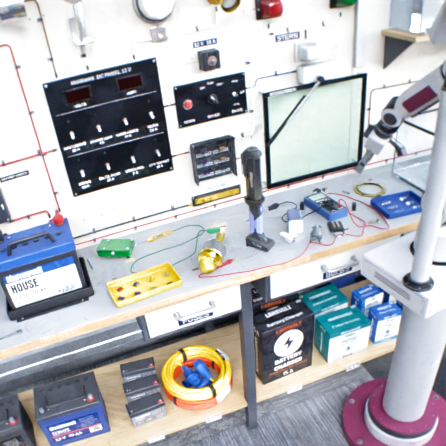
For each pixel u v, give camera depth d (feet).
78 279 4.987
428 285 4.313
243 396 6.618
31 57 4.470
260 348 6.335
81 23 4.184
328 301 7.027
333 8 4.999
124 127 5.140
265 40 5.045
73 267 4.887
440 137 3.453
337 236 5.267
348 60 5.456
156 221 5.962
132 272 5.312
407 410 5.881
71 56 4.578
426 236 3.998
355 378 7.294
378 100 5.893
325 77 5.332
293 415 6.953
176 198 5.880
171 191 5.804
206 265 4.905
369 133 4.886
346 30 5.227
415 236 4.712
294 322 6.195
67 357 8.124
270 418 6.977
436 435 6.127
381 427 6.093
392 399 5.949
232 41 4.953
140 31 4.630
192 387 6.879
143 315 4.956
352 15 5.140
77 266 4.896
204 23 4.761
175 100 5.132
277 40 5.079
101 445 6.318
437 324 4.933
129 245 5.483
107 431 6.450
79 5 4.094
